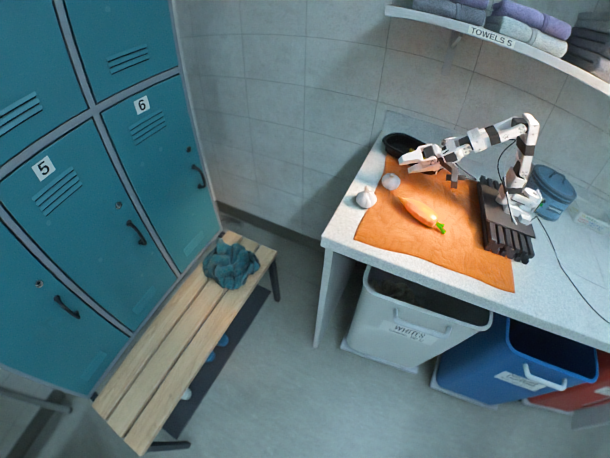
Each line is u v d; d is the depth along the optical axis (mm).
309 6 728
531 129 418
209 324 870
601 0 314
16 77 271
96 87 445
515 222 551
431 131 848
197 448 871
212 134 1372
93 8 344
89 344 617
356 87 880
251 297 1309
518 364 593
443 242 569
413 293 1227
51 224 446
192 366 760
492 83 649
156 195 759
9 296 362
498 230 546
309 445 927
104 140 523
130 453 792
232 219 1827
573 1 363
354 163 1116
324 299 833
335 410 1040
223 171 1552
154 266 842
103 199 576
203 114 1295
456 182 516
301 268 1576
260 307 1275
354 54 796
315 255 1646
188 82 1179
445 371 949
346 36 761
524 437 852
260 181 1465
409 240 569
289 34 830
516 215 573
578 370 554
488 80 650
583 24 329
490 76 638
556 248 566
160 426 614
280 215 1594
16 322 381
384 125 918
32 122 336
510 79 610
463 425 951
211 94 1178
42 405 686
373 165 765
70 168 457
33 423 688
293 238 1685
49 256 456
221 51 984
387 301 706
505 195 550
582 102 517
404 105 847
